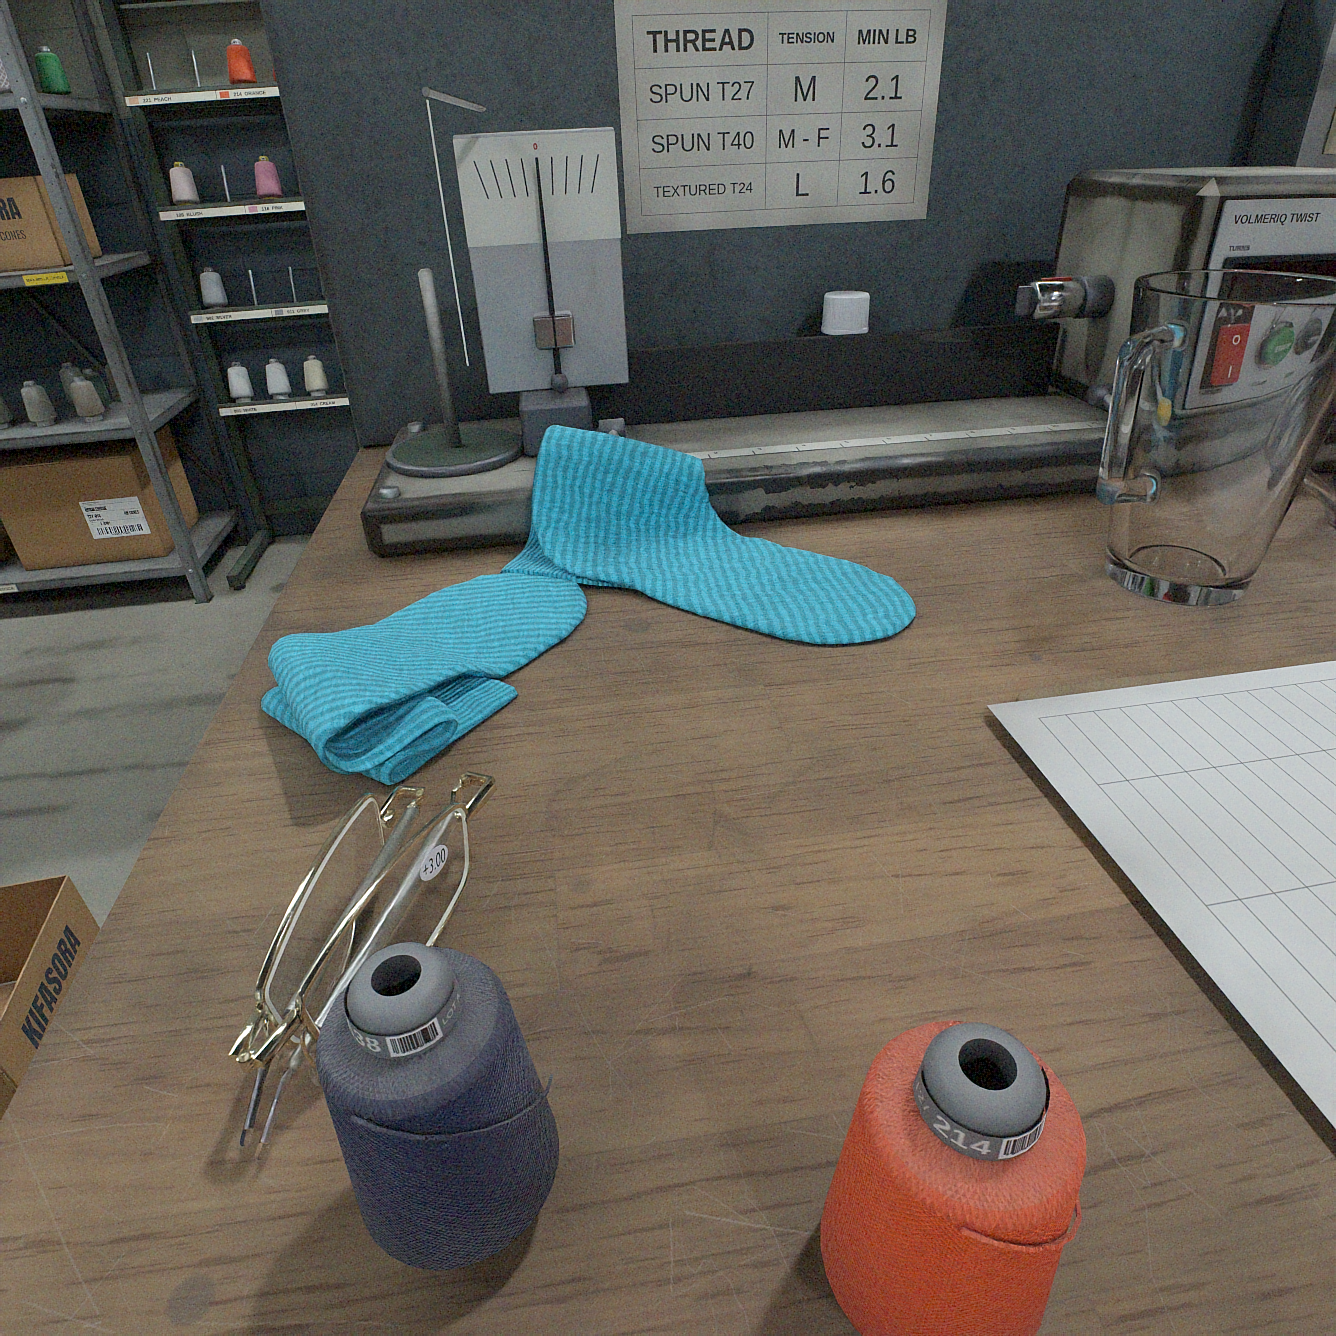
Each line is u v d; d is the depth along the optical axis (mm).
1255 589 375
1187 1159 169
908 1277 122
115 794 1692
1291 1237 155
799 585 386
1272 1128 173
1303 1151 169
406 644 341
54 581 2324
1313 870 228
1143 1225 159
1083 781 263
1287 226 414
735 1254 158
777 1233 161
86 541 2356
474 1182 139
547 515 418
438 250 546
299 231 2364
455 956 148
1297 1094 179
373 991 130
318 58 483
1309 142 538
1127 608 365
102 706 1973
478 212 434
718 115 527
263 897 241
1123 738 280
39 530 2319
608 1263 158
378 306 558
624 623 370
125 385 2085
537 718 312
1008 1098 112
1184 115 564
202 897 242
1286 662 317
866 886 236
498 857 252
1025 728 287
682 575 397
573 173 431
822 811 263
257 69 2153
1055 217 589
